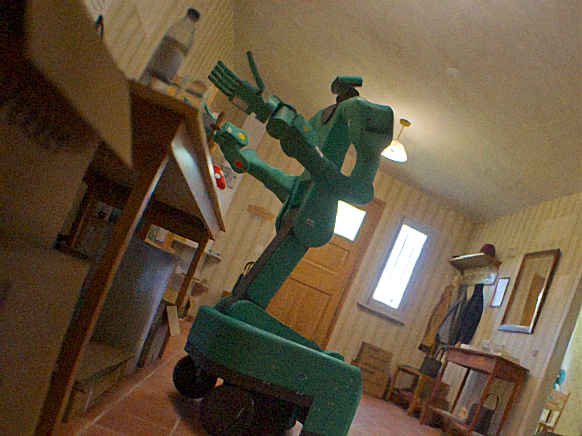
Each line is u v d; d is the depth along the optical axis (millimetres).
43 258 573
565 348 3798
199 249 2389
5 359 559
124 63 2048
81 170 665
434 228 6043
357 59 3510
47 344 710
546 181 4341
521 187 4687
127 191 2263
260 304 1715
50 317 683
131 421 1300
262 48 3778
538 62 2785
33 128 490
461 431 4598
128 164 681
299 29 3331
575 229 4117
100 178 2191
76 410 1091
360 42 3266
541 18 2398
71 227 2162
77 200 2265
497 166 4454
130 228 983
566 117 3242
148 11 1997
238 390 1535
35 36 346
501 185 4832
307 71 3950
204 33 2956
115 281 1616
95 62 515
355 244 5738
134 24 1933
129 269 1631
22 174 509
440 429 4953
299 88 4324
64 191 639
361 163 1641
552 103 3150
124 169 1788
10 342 559
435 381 5047
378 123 1613
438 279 6131
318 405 1715
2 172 467
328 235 1763
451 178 5161
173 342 3172
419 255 6007
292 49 3655
